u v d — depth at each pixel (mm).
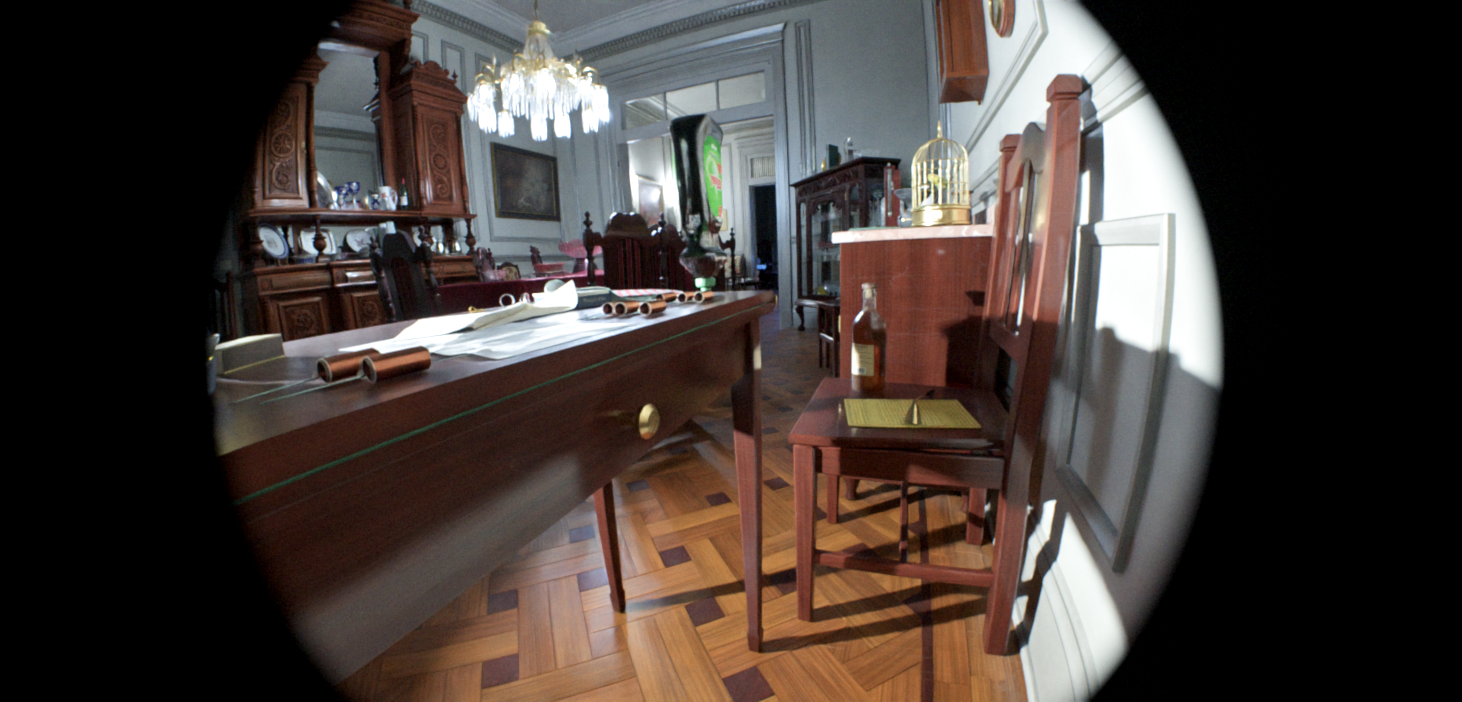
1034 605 785
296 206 2857
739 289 6848
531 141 5548
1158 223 426
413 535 219
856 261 1257
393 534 209
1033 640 755
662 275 2288
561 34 5406
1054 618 671
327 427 154
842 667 819
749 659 858
